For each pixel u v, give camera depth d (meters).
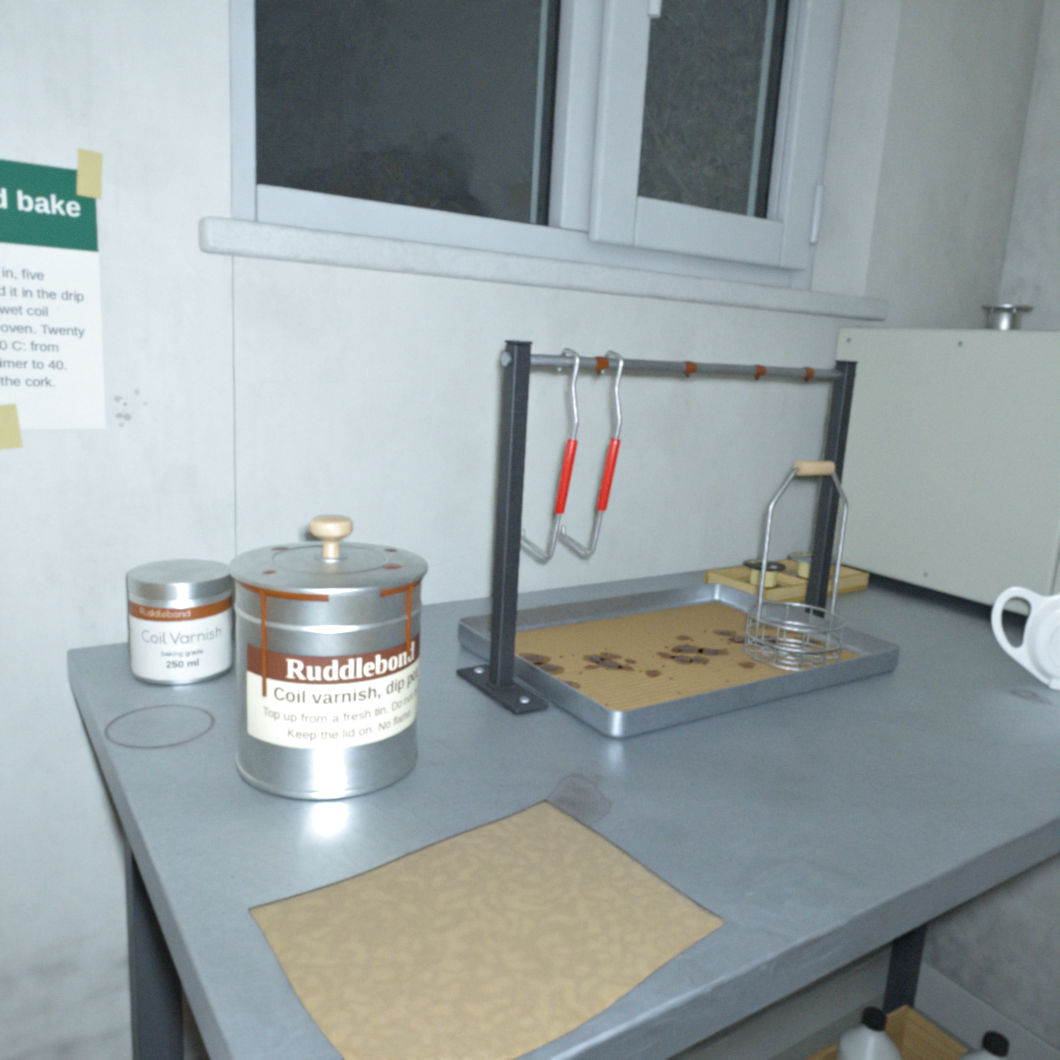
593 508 1.088
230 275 0.801
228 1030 0.369
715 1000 0.416
